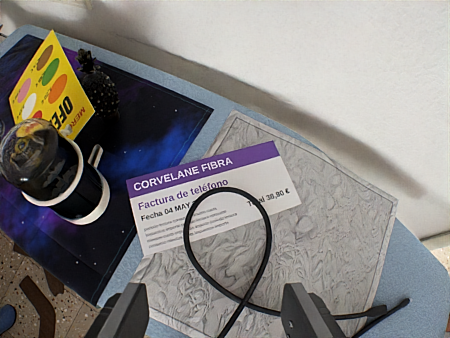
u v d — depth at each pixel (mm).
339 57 293
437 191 387
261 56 354
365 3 217
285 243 299
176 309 254
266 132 360
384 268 297
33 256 252
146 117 348
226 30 339
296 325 81
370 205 333
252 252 290
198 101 369
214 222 298
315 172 343
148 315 99
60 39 403
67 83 275
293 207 319
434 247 527
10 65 366
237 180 323
